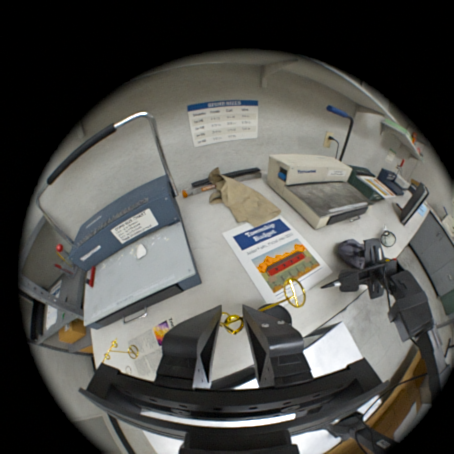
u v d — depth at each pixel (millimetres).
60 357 431
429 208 925
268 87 258
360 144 609
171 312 330
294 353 67
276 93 290
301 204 448
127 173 380
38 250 227
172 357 61
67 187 217
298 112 392
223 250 412
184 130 355
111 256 338
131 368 255
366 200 476
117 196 430
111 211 294
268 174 528
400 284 156
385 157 751
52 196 174
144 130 274
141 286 292
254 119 402
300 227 456
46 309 320
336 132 516
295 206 482
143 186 339
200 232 448
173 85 160
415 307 118
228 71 163
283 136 515
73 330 509
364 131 490
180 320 322
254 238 429
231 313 331
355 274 253
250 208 488
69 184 217
